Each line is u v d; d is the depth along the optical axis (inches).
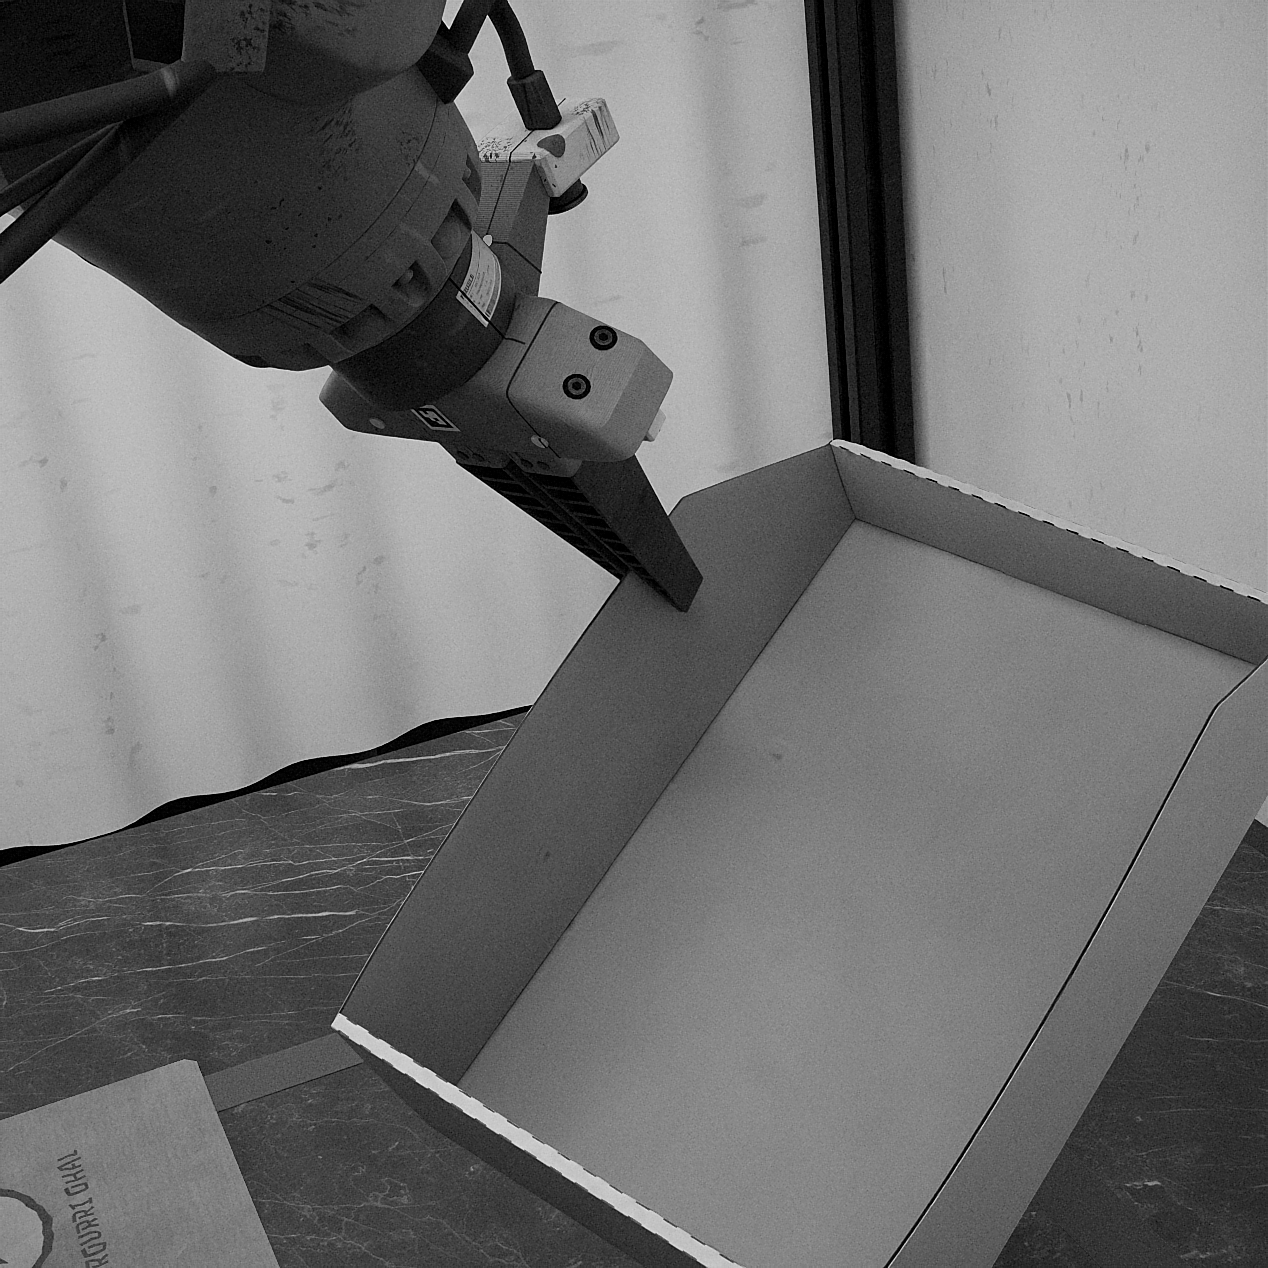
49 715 44.93
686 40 45.44
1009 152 43.14
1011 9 41.57
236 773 47.69
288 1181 34.67
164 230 19.15
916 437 50.74
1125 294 40.95
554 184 23.81
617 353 22.71
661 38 45.30
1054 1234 31.57
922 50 45.64
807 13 45.92
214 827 46.30
